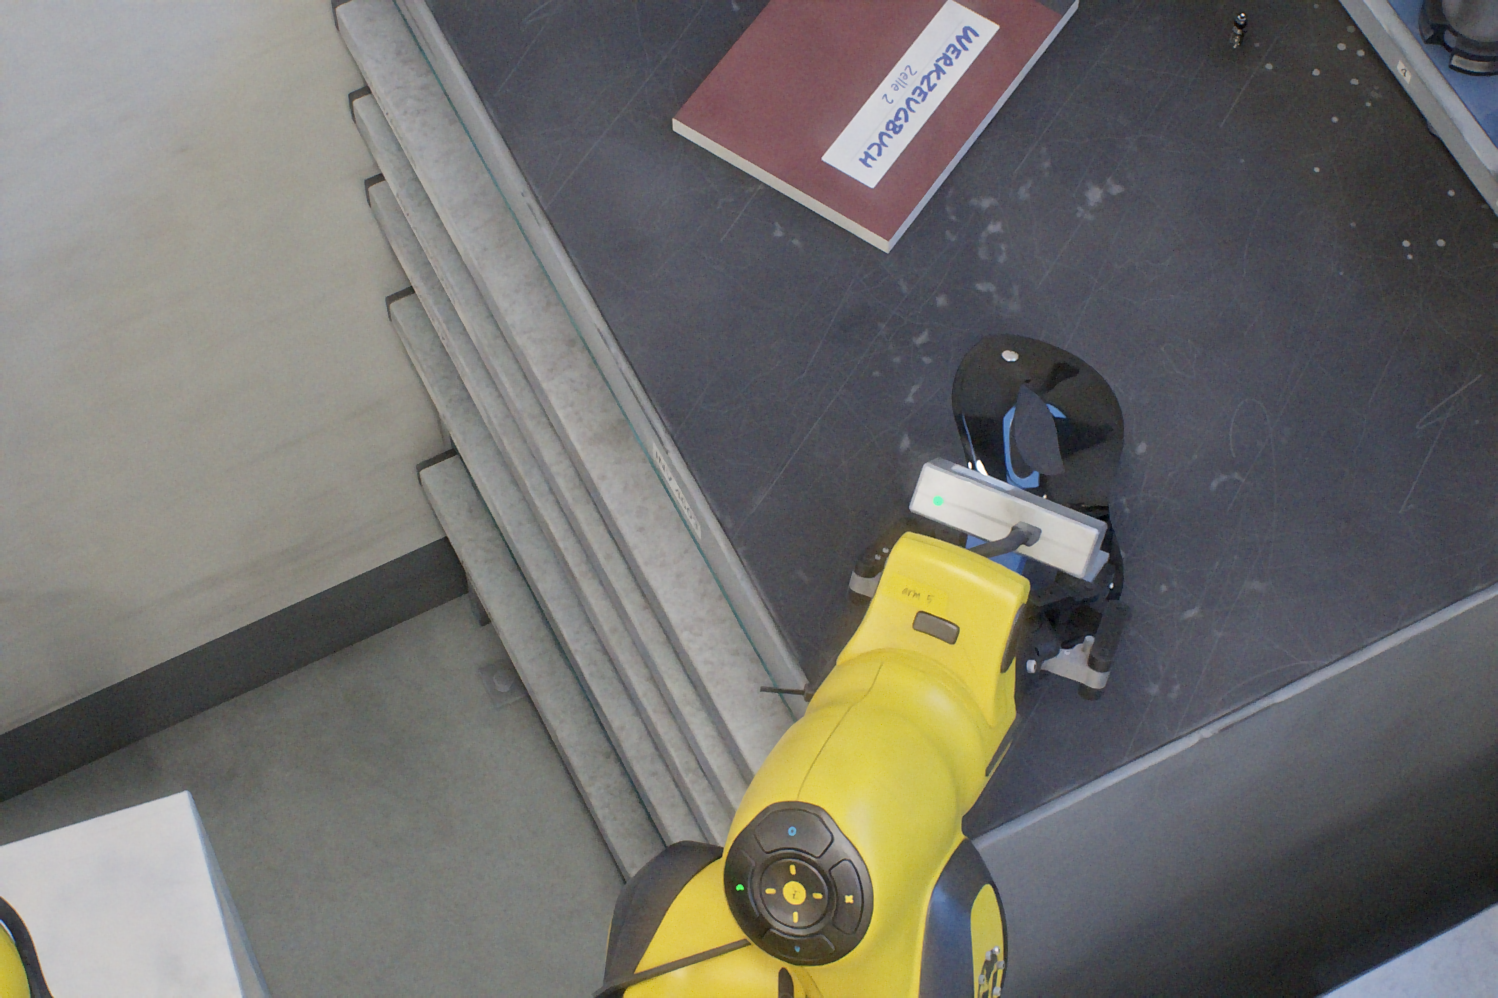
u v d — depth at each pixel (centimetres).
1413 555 168.9
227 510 247.2
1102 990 197.5
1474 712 185.6
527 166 180.6
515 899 265.5
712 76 182.1
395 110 189.1
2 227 203.6
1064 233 178.5
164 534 245.6
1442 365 174.5
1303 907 204.9
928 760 135.6
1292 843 190.2
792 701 168.5
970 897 136.6
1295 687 165.7
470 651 276.4
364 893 265.7
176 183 208.8
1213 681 165.4
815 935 131.5
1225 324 175.7
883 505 170.3
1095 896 179.0
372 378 241.3
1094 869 174.4
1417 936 228.9
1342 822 191.8
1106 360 174.6
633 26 185.3
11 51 189.7
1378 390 173.8
